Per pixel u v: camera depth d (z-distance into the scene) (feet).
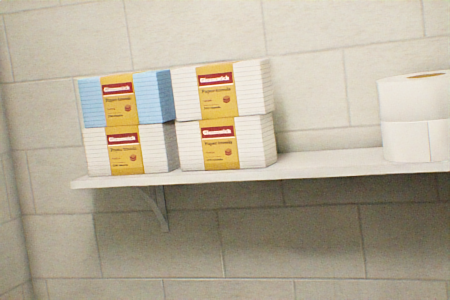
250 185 7.688
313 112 7.335
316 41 7.213
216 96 6.869
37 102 8.410
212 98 6.884
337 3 7.088
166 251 8.154
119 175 7.359
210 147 6.976
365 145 7.212
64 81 8.247
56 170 8.471
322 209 7.464
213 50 7.590
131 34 7.876
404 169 6.249
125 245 8.320
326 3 7.123
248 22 7.416
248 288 7.885
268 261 7.757
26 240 8.766
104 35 7.987
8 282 8.489
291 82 7.363
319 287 7.609
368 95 7.125
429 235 7.143
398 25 6.930
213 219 7.896
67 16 8.102
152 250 8.212
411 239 7.208
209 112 6.916
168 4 7.678
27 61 8.366
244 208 7.753
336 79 7.205
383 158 6.582
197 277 8.074
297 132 7.424
